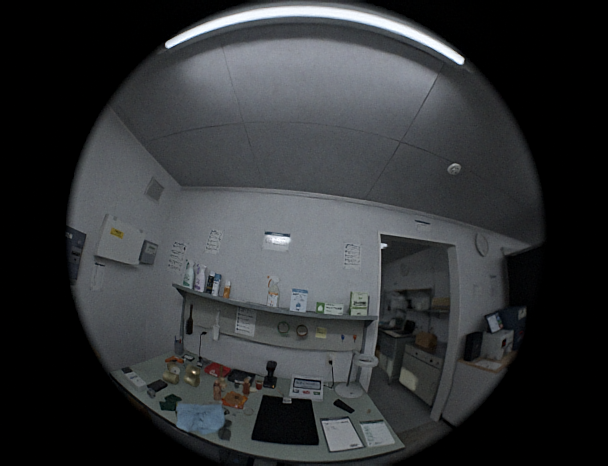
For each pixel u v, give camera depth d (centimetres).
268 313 107.0
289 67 45.6
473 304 110.4
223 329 100.9
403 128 66.0
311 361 99.0
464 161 69.5
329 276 120.2
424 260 256.2
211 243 125.1
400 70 37.9
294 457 25.8
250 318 105.0
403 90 46.3
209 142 88.4
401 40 24.7
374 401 135.0
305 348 99.6
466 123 46.5
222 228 129.9
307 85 53.9
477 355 77.4
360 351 99.5
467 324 103.8
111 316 59.3
